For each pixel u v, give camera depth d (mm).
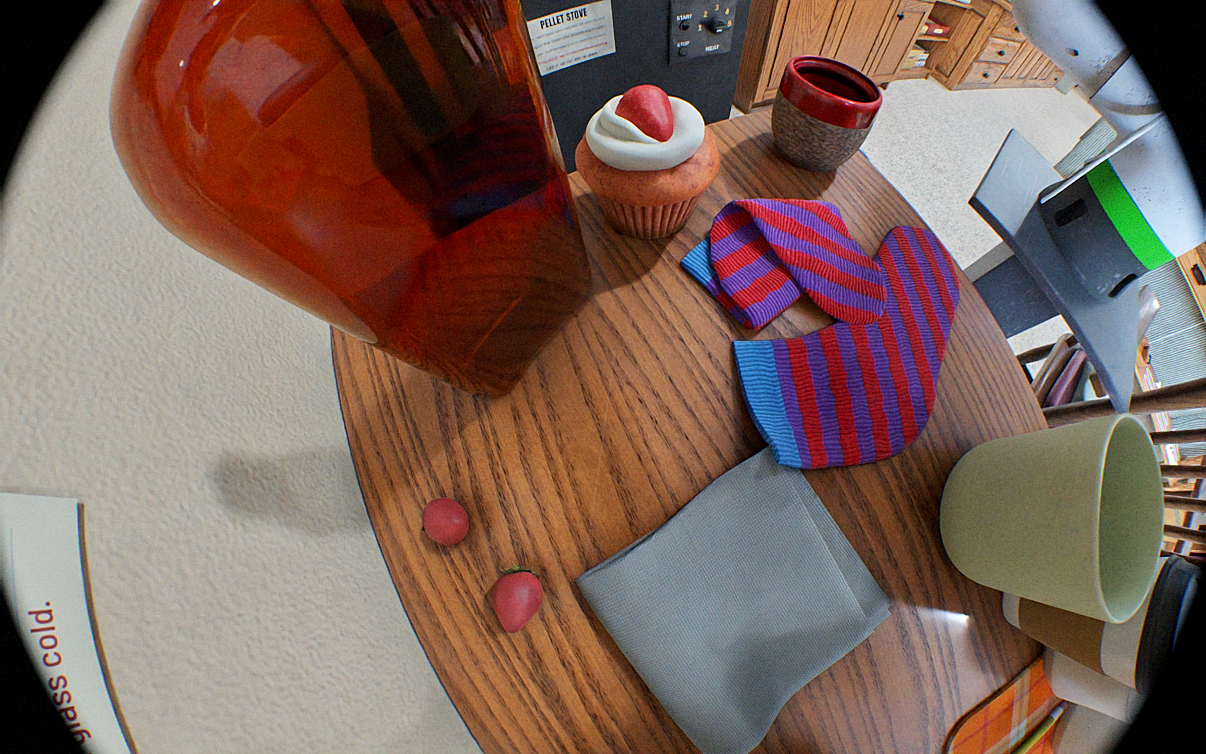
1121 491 52
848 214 178
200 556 77
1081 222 133
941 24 870
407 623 167
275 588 103
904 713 104
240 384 131
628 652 127
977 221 958
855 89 145
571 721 130
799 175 189
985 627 107
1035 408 131
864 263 163
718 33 441
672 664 116
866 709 110
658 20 408
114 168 59
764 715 106
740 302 161
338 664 109
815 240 165
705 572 130
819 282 159
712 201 190
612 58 460
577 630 143
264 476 127
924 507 133
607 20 387
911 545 130
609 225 193
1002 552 80
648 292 179
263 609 92
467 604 151
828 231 167
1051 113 1108
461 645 145
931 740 93
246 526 105
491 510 161
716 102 629
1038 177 187
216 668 59
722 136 204
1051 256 166
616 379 170
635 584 129
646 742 123
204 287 119
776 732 115
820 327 164
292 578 115
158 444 76
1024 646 94
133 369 71
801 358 157
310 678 92
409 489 169
